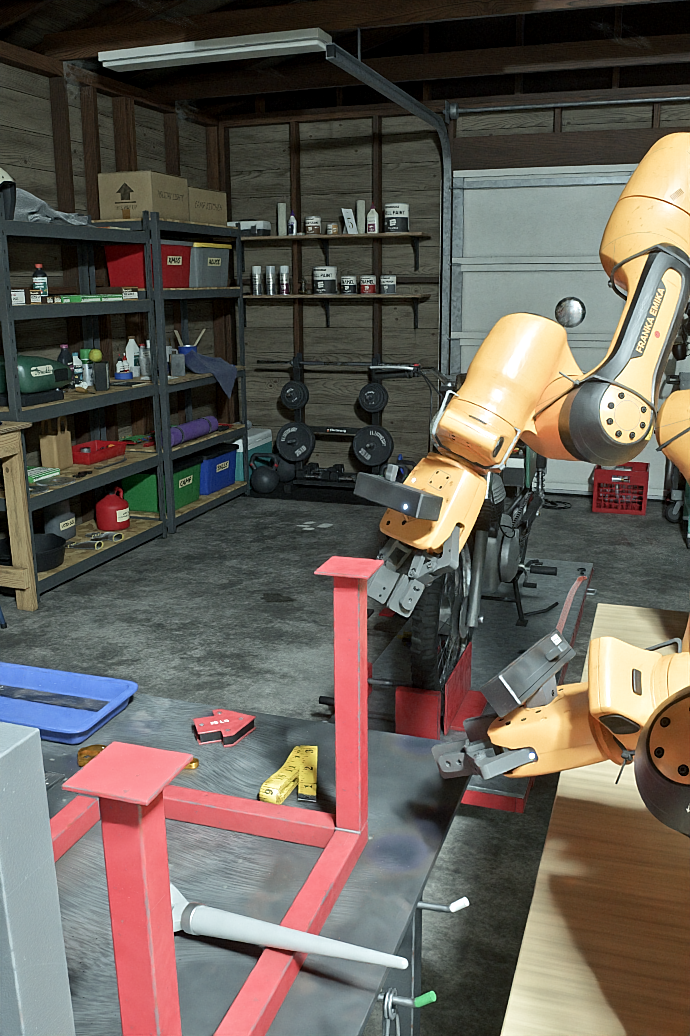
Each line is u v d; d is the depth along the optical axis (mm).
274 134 6517
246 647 3745
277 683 3405
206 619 4062
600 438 941
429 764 1049
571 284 6004
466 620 2714
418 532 989
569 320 2931
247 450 6348
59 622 4036
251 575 4670
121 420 5825
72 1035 313
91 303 4507
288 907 808
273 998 675
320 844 892
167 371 5672
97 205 5280
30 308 4078
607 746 741
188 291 5415
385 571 1037
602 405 935
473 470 1055
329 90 6316
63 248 5103
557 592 3854
